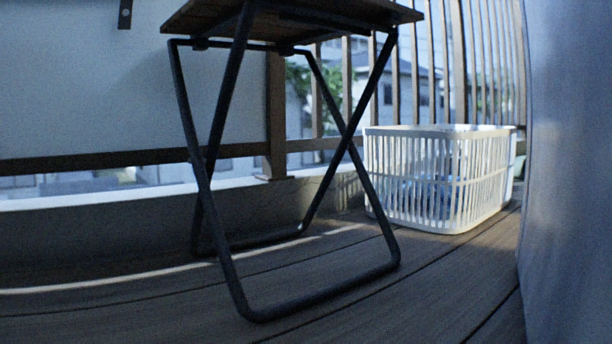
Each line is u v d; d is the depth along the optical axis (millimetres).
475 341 301
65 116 509
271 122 748
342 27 436
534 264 315
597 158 160
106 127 557
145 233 581
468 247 575
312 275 508
